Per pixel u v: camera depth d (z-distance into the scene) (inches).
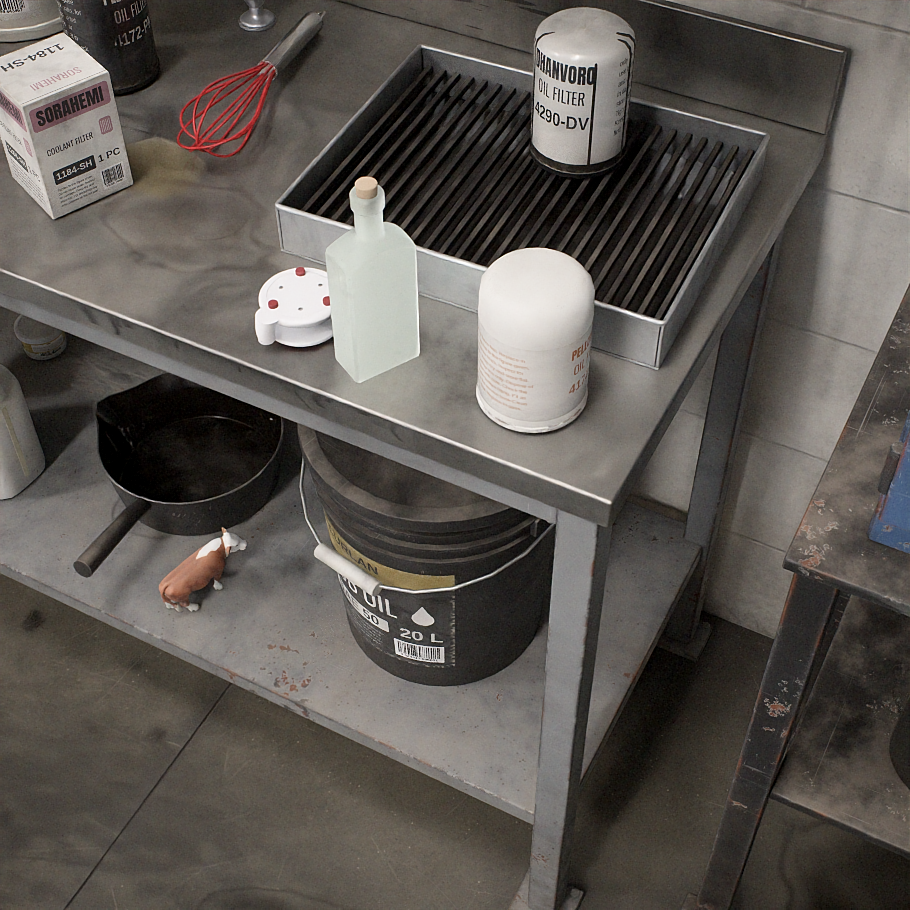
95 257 51.43
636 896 71.54
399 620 64.38
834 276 62.04
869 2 52.51
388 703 68.08
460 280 48.29
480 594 62.50
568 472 44.07
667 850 73.22
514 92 56.04
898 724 57.67
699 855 73.01
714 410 66.95
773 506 74.26
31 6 60.25
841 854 72.92
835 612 68.55
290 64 59.92
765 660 81.09
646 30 56.58
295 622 71.38
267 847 73.62
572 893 70.96
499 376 43.71
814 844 73.32
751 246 51.39
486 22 60.13
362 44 60.91
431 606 62.75
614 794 75.45
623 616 71.37
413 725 67.24
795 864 72.59
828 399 67.20
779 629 49.23
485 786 65.00
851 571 45.47
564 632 51.60
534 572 64.41
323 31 61.66
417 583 61.40
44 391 82.79
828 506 47.33
